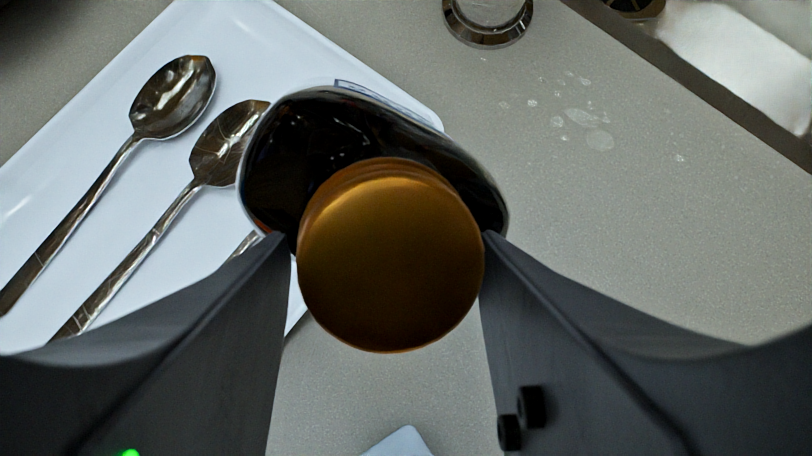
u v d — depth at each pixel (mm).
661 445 57
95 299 372
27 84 424
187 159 403
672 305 385
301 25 419
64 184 397
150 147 405
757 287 389
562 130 418
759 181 409
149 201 395
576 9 445
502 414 113
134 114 401
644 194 406
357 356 374
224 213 393
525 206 403
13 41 433
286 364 373
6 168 388
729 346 69
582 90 427
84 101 404
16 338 369
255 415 114
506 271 114
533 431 101
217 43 428
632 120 421
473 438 362
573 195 405
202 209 394
